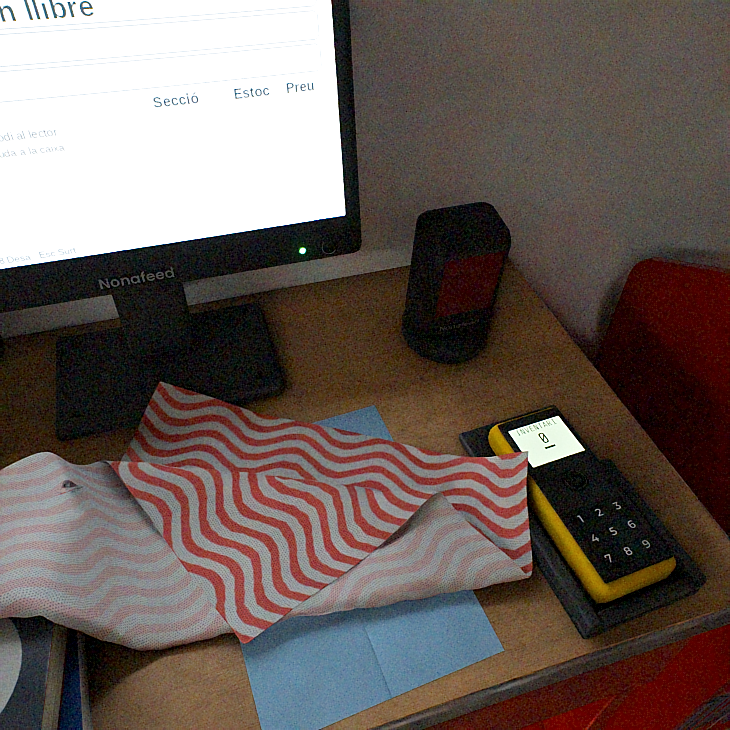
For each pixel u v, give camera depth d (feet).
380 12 1.824
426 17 1.873
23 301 1.574
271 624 1.478
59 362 2.038
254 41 1.424
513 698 1.607
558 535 1.594
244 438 1.885
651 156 2.494
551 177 2.415
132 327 1.962
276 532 1.667
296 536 1.661
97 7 1.311
